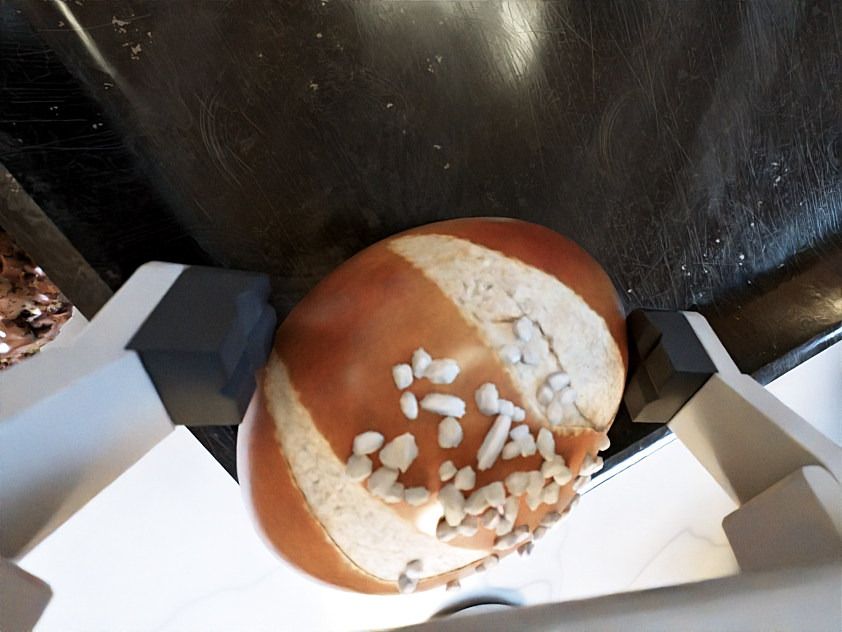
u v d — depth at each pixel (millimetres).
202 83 109
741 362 151
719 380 70
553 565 186
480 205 135
